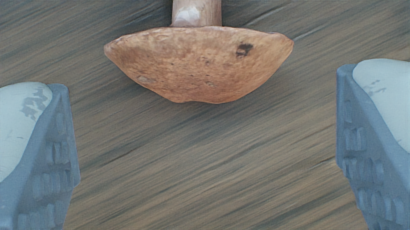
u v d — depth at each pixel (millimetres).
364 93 107
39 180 95
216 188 195
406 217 86
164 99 190
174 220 196
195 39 153
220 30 153
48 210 101
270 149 195
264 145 194
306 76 192
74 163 118
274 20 189
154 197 194
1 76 186
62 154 108
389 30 192
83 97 188
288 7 189
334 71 193
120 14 186
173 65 159
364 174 102
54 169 106
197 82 166
